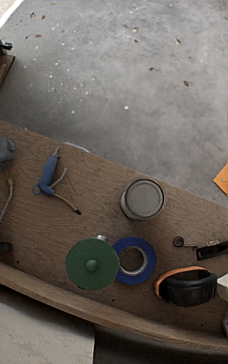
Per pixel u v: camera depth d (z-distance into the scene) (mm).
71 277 529
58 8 1974
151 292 845
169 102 1876
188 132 1850
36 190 877
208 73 1928
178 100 1881
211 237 877
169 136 1840
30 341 541
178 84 1900
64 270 846
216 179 1798
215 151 1839
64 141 1808
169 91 1889
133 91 1877
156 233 873
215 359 870
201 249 844
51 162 864
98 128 1829
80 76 1879
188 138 1844
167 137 1838
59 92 1856
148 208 761
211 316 838
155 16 1992
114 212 877
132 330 674
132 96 1871
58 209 872
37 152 895
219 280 835
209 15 2032
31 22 1944
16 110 1827
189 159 1823
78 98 1854
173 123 1855
